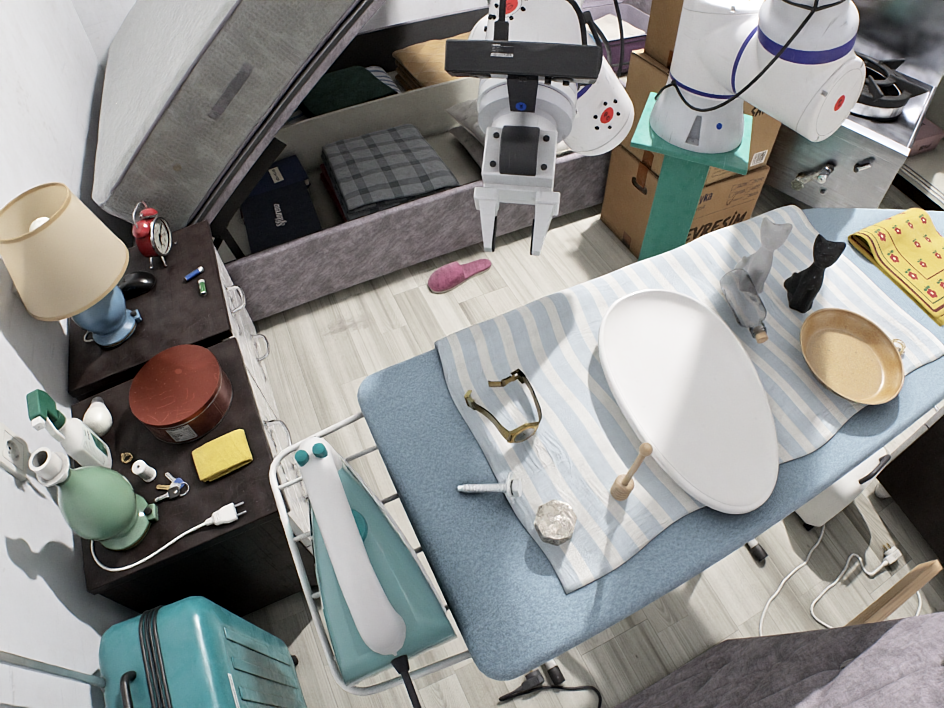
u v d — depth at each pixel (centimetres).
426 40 281.4
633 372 63.8
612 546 53.7
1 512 77.0
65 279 96.3
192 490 97.9
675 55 98.0
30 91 140.6
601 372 66.3
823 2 65.7
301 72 133.0
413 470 59.8
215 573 103.7
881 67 176.8
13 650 66.6
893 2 177.4
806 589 130.1
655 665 122.7
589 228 213.4
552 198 50.4
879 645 63.6
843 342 66.4
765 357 66.5
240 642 90.9
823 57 71.9
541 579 52.3
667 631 127.2
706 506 55.8
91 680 72.1
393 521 57.7
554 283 196.5
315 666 125.6
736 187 177.5
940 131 225.3
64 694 73.2
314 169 232.9
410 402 65.0
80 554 96.3
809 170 186.2
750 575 133.7
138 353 117.8
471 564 53.5
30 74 143.3
